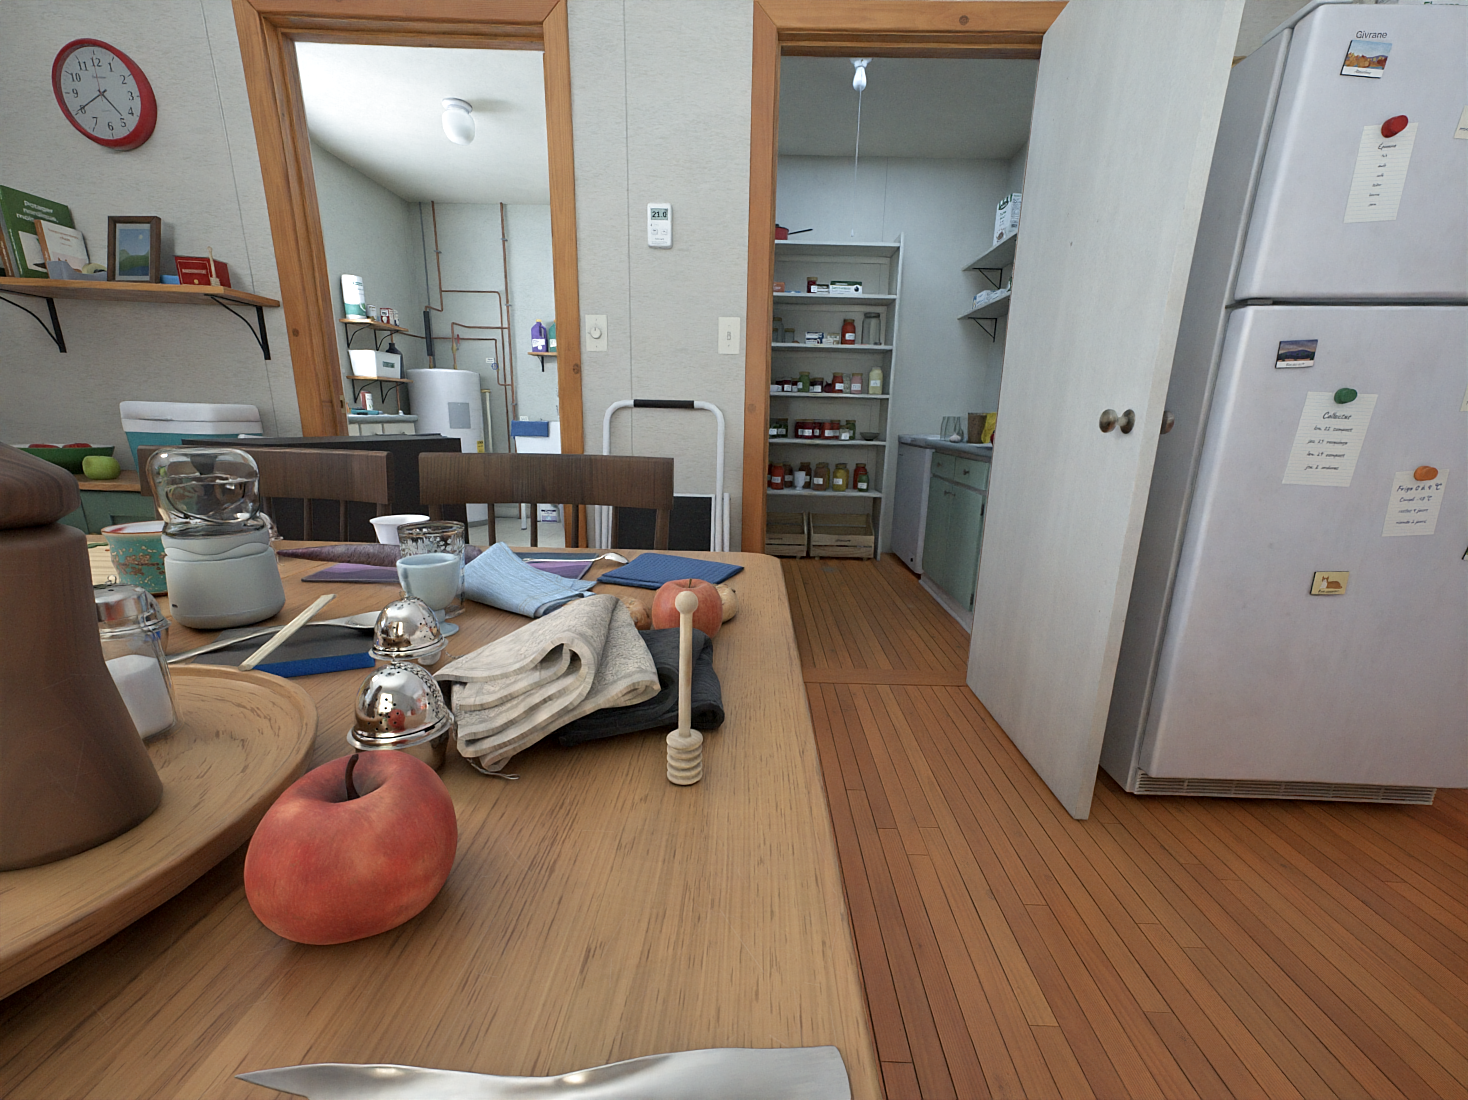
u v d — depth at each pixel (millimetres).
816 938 247
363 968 229
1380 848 1455
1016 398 1909
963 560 2971
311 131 3786
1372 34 1133
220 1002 216
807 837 307
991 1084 912
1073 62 1616
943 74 2977
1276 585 1382
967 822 1509
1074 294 1573
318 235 2048
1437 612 1392
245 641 506
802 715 434
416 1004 216
